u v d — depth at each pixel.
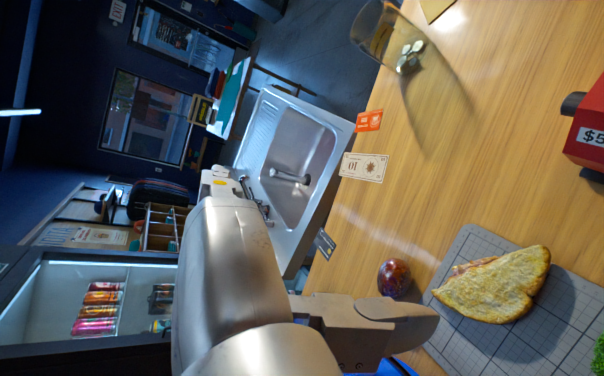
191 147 5.685
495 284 0.341
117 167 5.148
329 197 0.837
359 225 0.606
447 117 0.478
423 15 0.576
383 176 0.576
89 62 4.549
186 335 0.089
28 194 3.215
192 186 5.912
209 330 0.082
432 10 0.553
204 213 0.119
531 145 0.364
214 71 3.103
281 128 1.267
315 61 2.967
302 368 0.068
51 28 4.227
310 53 3.119
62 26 4.279
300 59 3.326
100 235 2.808
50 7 4.160
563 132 0.338
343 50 2.523
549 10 0.379
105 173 4.947
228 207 0.128
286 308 0.096
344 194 0.673
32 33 3.527
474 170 0.420
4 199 2.930
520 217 0.357
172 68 5.140
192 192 5.556
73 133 4.700
